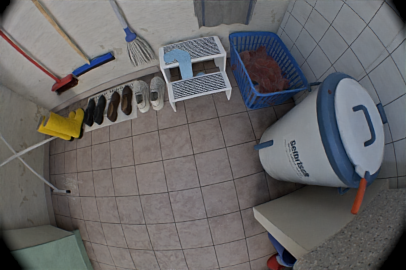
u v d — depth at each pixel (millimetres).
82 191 792
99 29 547
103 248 652
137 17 574
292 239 289
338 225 224
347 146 216
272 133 608
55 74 660
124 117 945
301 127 364
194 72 1017
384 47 158
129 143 885
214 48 740
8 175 358
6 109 414
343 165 217
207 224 713
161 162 839
